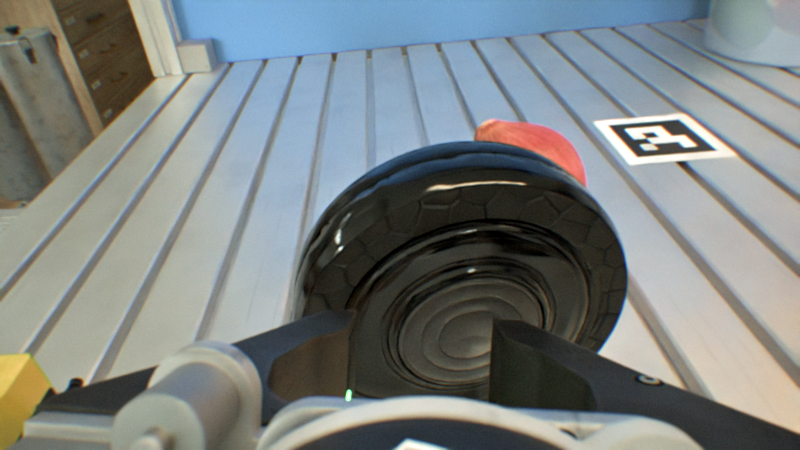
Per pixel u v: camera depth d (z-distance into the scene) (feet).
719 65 1.915
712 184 1.240
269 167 1.494
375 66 2.186
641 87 1.762
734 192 1.199
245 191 1.389
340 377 0.444
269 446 0.194
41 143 4.651
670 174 1.286
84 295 1.080
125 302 1.051
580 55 2.088
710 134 1.441
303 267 0.594
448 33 2.374
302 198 1.335
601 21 2.368
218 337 0.948
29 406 0.699
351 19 2.325
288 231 1.215
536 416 0.191
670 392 0.325
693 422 0.282
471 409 0.165
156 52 2.251
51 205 1.412
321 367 0.424
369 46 2.395
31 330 1.005
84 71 7.190
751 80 1.756
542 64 2.036
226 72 2.362
